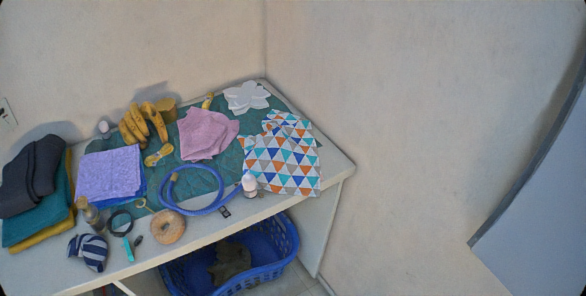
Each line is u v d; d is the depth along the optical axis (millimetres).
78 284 458
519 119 345
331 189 909
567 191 206
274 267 1131
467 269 524
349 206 906
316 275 1384
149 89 874
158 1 712
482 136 422
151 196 669
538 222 251
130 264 526
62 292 433
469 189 479
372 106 657
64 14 547
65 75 653
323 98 825
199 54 907
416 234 659
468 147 456
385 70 579
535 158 271
